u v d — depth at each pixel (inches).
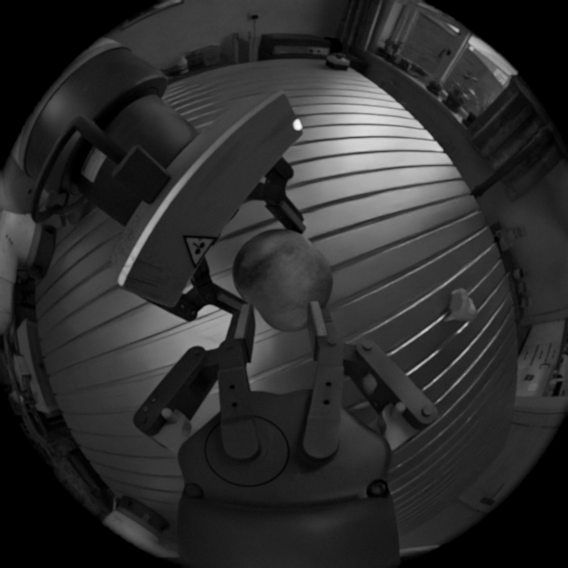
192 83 15.90
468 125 22.34
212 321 10.78
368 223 13.43
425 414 2.33
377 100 17.39
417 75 25.31
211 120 14.00
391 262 12.48
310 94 16.03
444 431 10.20
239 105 2.42
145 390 9.38
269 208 6.66
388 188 13.85
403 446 9.96
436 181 15.07
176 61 25.71
